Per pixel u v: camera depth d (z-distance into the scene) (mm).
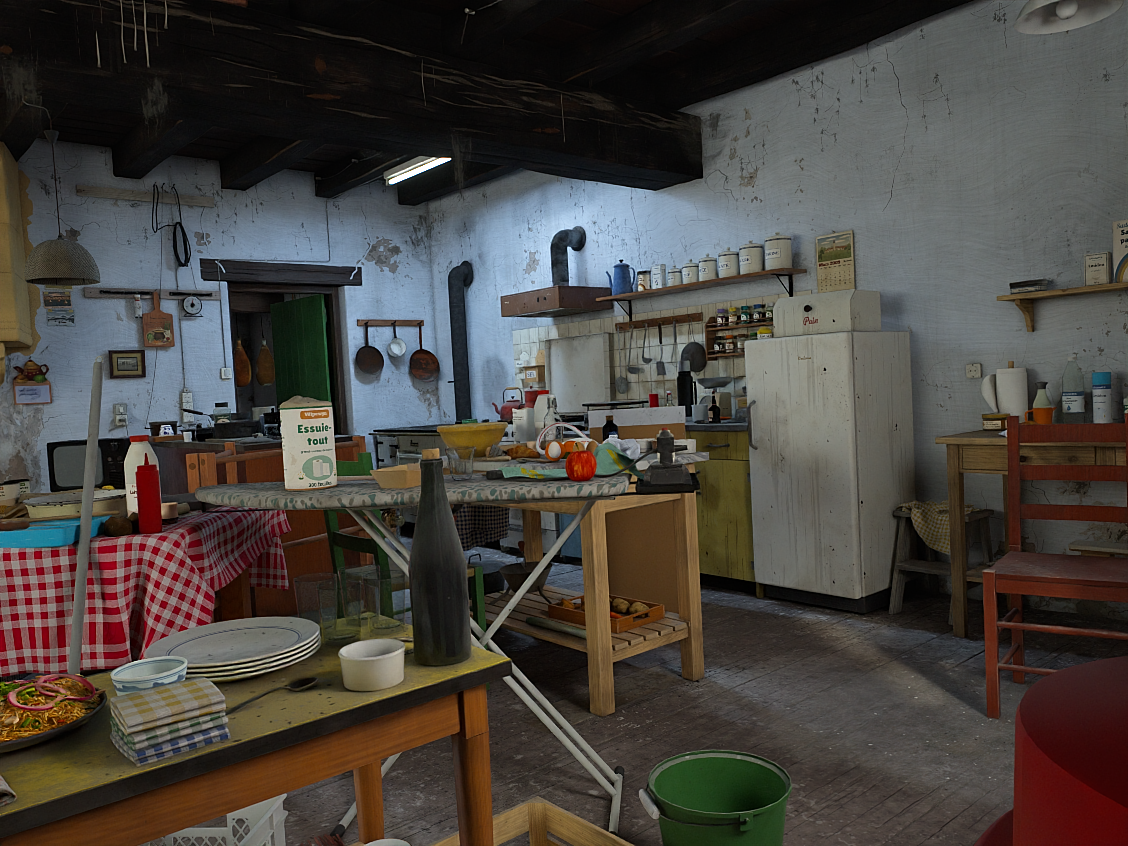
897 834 2053
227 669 1171
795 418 3965
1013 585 2628
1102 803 59
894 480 3993
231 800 1033
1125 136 3438
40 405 5454
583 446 2867
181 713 981
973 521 4000
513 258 6441
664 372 5299
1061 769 64
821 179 4463
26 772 951
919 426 4162
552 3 3506
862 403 3818
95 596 2178
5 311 4911
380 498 2019
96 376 2271
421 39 3926
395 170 5822
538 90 4257
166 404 5938
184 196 5995
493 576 3878
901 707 2814
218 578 2389
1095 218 3537
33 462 5430
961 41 3889
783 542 4064
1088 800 60
